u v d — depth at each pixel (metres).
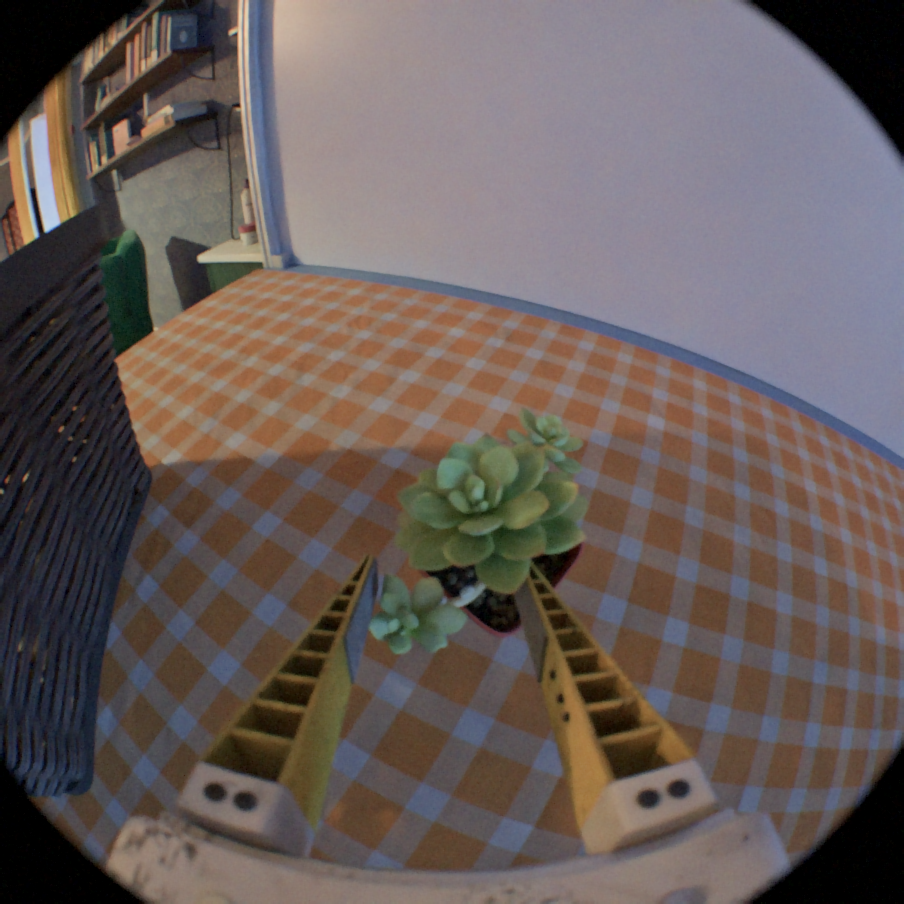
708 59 0.218
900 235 0.193
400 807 0.162
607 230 0.446
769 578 0.250
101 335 0.214
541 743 0.189
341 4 0.316
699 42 0.206
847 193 0.222
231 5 0.599
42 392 0.155
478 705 0.208
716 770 0.156
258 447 0.359
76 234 0.156
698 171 0.333
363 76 0.413
